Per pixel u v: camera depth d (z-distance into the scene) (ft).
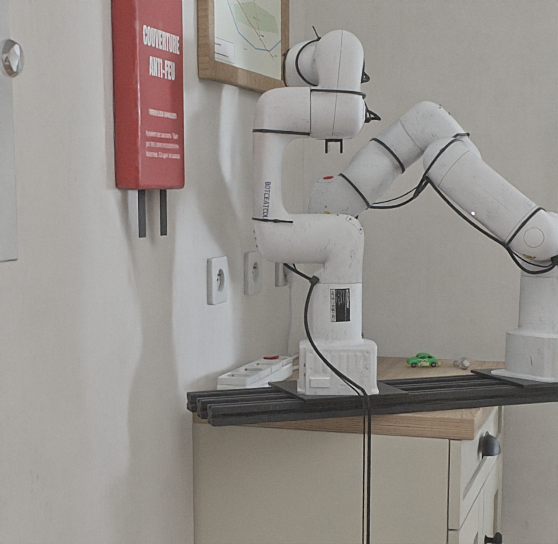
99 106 5.169
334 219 5.981
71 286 4.989
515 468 8.189
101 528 5.384
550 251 6.112
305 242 5.954
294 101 5.855
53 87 4.758
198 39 6.248
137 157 5.293
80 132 5.005
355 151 8.225
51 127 4.757
